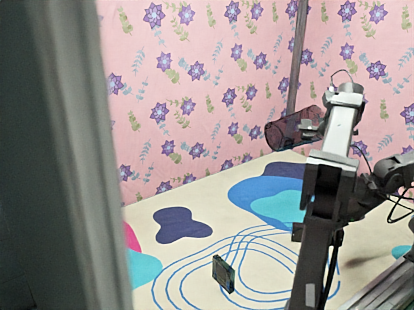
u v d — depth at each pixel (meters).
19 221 0.616
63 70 0.191
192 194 1.414
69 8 0.188
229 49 1.369
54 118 0.197
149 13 1.122
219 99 1.431
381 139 1.396
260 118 1.625
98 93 0.207
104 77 0.206
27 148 0.302
